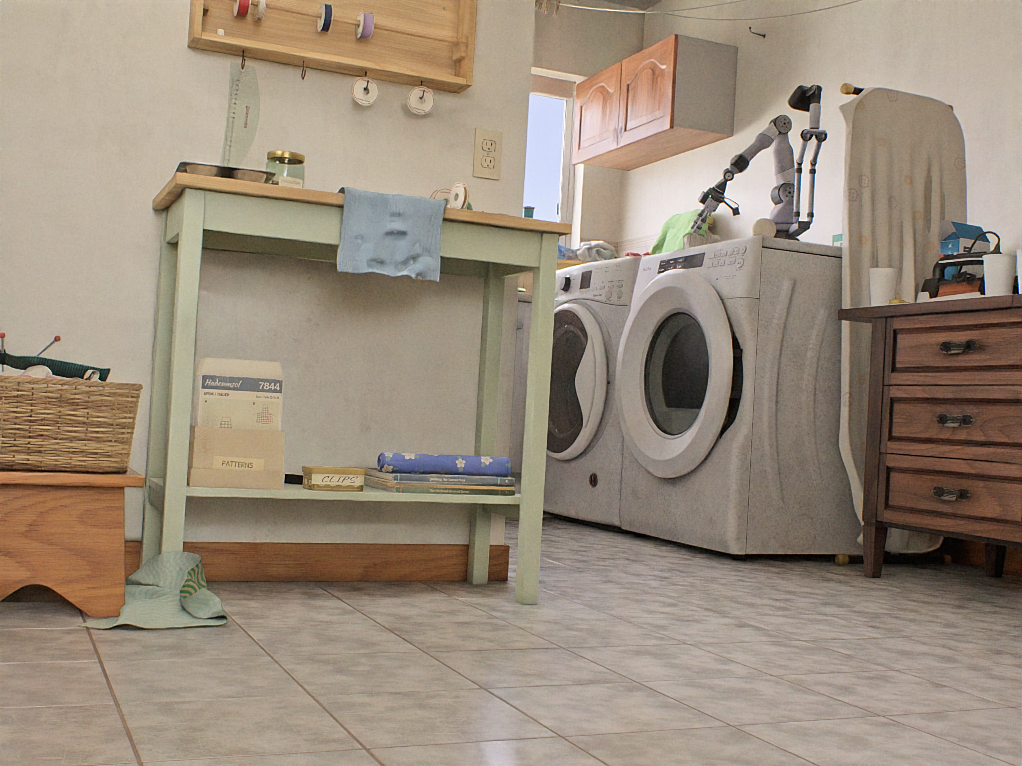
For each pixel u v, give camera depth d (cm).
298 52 251.0
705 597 270.9
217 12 251.9
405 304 269.6
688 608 253.3
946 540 382.3
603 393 414.0
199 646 186.2
